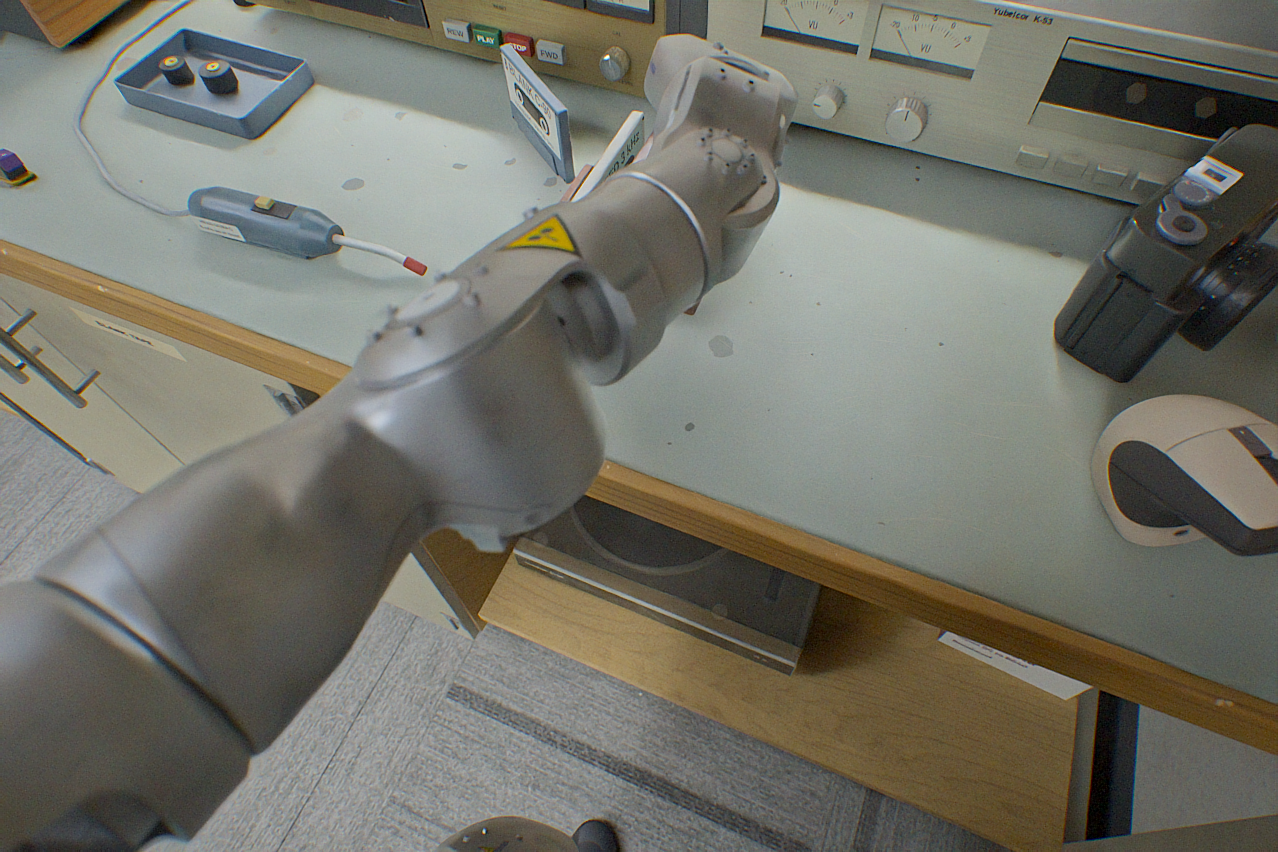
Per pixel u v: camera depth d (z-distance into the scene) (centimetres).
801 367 48.6
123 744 14.1
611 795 112.9
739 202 28.9
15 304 72.0
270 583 16.6
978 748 104.3
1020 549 41.6
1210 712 38.1
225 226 53.6
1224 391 47.0
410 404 20.3
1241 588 40.2
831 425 46.2
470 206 57.4
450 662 124.0
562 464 22.4
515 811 112.0
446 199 57.9
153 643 15.0
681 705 109.7
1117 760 108.9
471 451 21.1
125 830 15.1
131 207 58.1
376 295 52.7
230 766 16.0
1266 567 40.8
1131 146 51.1
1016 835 98.5
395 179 59.3
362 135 62.3
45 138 62.9
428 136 62.1
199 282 53.7
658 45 40.5
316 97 65.3
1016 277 52.5
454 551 100.1
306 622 17.2
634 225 26.0
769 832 109.9
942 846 108.6
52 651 14.2
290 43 69.8
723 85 31.4
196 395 72.2
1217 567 40.9
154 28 71.6
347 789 114.0
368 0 65.1
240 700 15.9
